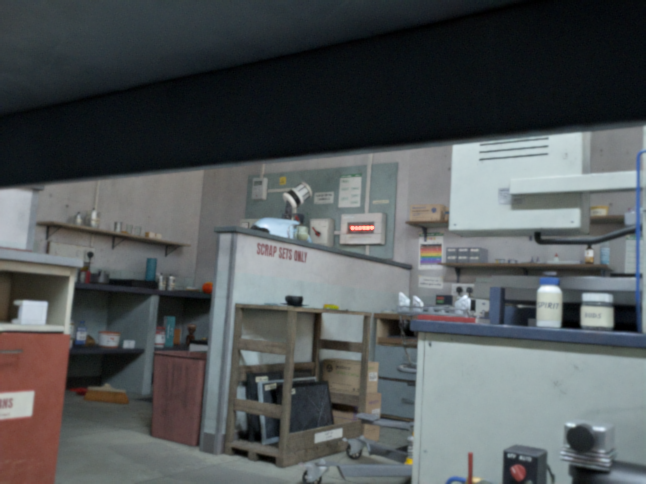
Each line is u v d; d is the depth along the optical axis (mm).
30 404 1952
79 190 5190
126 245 5574
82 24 156
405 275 4910
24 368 1938
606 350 1420
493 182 1668
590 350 1438
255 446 3145
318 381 3573
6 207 2281
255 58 170
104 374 5325
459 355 1606
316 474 2648
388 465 2743
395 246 5072
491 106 132
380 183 5202
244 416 3336
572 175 1544
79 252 5125
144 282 5122
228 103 175
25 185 226
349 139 151
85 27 157
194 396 3349
